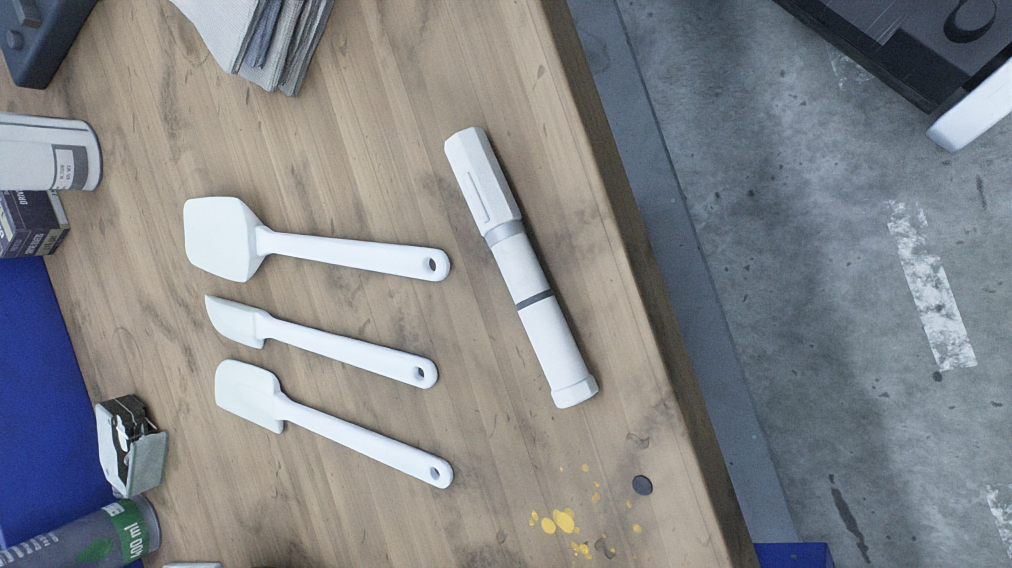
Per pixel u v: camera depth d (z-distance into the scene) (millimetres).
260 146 372
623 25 913
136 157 468
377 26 297
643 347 245
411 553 358
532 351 278
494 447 303
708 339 918
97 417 535
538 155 257
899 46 701
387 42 295
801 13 804
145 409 544
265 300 400
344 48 313
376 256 317
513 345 284
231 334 413
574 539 284
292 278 377
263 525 458
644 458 254
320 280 361
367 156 318
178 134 426
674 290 935
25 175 463
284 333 378
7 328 583
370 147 315
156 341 508
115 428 524
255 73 321
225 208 379
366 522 379
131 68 447
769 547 593
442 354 312
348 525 391
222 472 482
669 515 252
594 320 256
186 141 421
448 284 301
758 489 915
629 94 920
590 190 246
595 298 254
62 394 604
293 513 429
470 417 309
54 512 572
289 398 404
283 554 448
